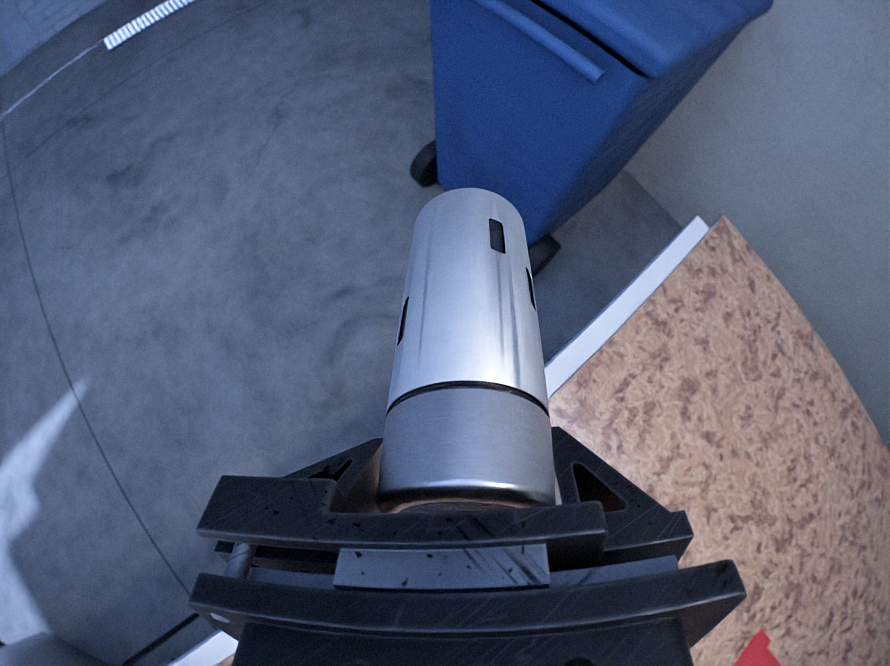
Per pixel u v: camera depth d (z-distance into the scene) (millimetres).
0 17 1443
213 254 1477
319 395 1366
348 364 1404
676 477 477
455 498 91
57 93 1694
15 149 1566
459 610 60
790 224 1218
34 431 1205
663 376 514
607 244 1625
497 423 100
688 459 484
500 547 72
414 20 1957
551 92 785
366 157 1650
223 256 1478
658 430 493
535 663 54
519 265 146
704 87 1177
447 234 149
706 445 491
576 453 116
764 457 492
